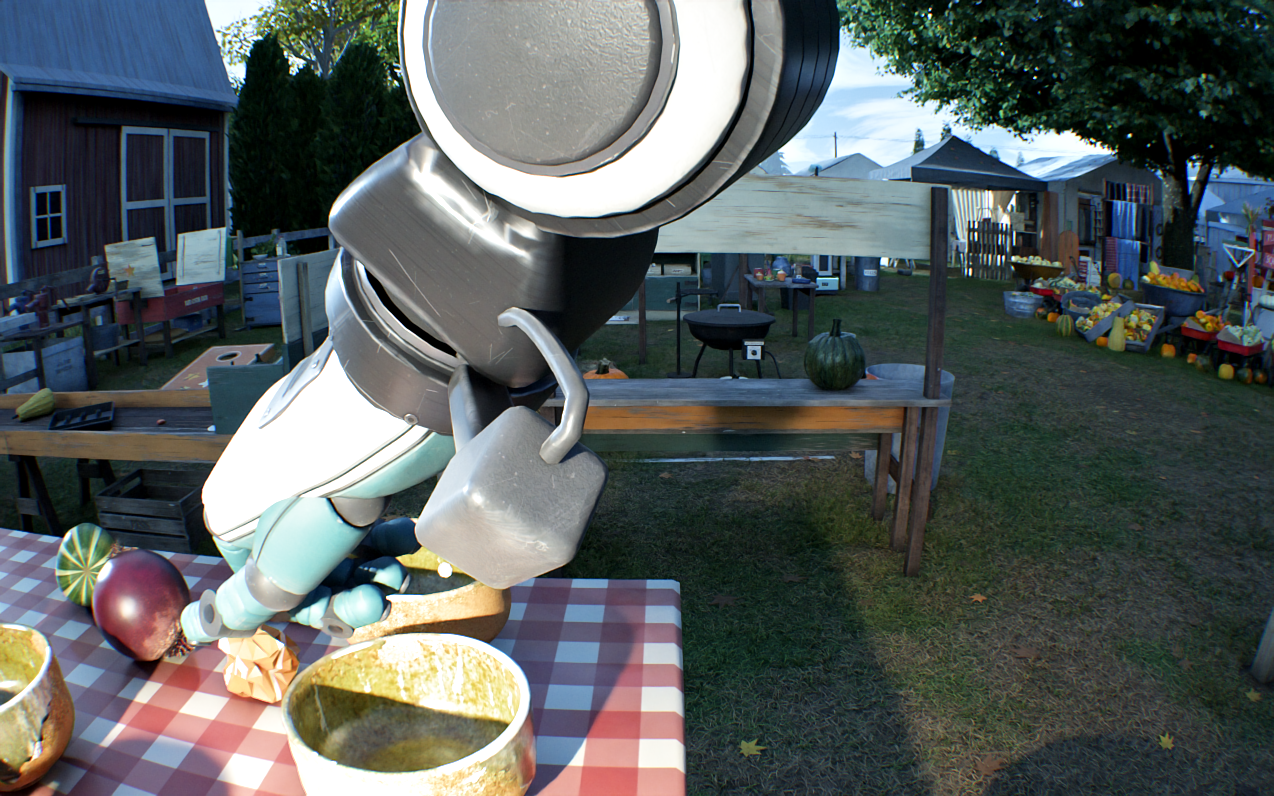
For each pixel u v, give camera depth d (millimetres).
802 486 3288
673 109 108
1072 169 14010
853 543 2705
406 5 123
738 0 98
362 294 165
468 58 111
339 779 290
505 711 391
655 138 111
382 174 141
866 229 2188
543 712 448
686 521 2957
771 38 102
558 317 148
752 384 2472
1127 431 3888
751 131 111
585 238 147
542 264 138
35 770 292
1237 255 17063
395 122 13422
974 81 10771
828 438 2861
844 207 2175
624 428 2602
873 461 3211
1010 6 8147
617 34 100
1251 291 6683
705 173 118
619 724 436
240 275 8275
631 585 611
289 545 203
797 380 2521
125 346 6423
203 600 231
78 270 6273
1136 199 9654
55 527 2548
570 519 103
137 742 375
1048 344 6696
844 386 2354
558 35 103
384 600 258
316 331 2407
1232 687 1499
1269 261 5900
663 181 117
